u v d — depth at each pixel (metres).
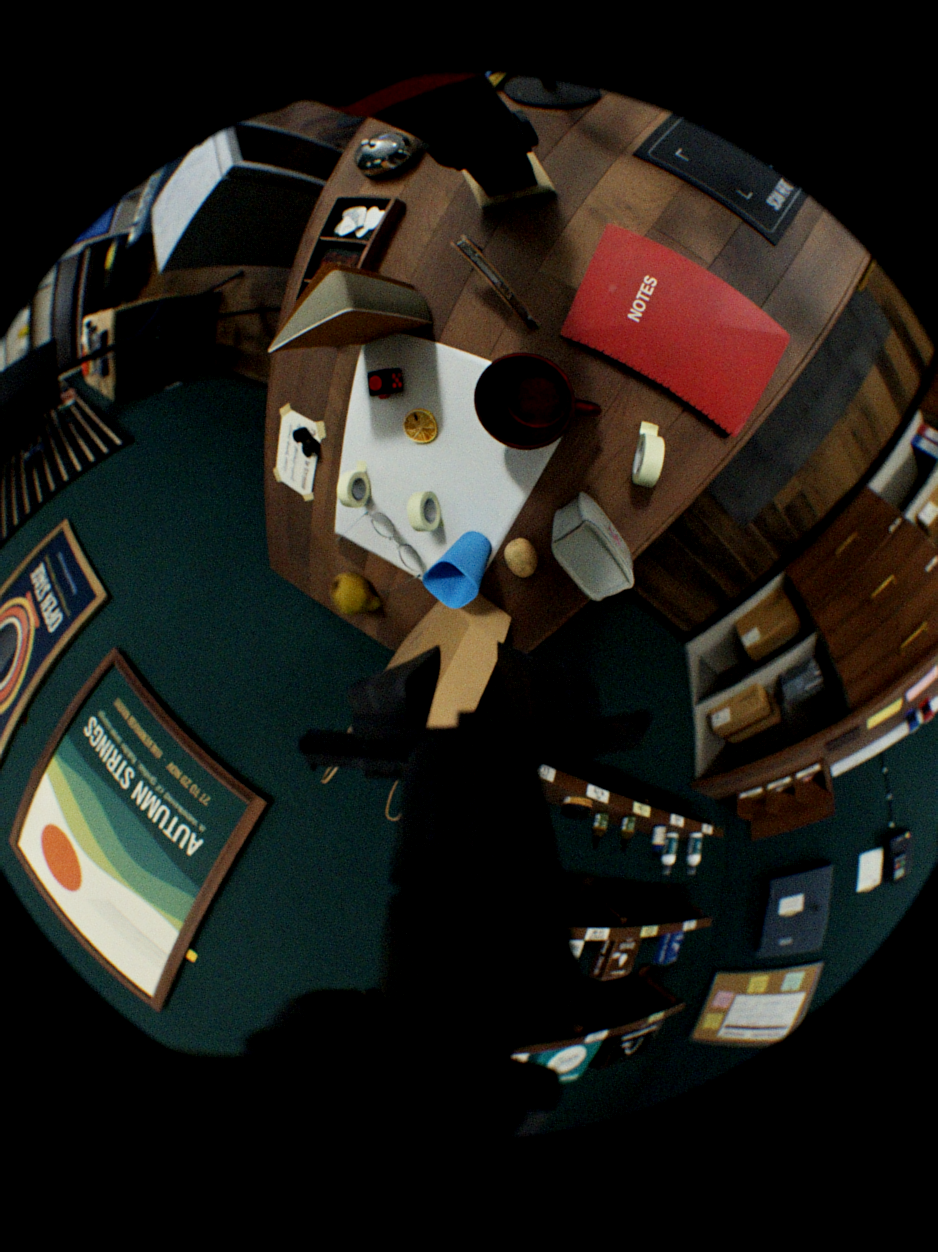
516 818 0.077
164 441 0.744
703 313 0.136
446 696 0.393
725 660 1.308
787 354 0.116
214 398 1.023
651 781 0.801
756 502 0.868
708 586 1.222
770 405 0.166
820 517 0.717
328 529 0.527
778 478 0.752
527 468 0.337
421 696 0.159
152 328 0.569
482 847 0.066
